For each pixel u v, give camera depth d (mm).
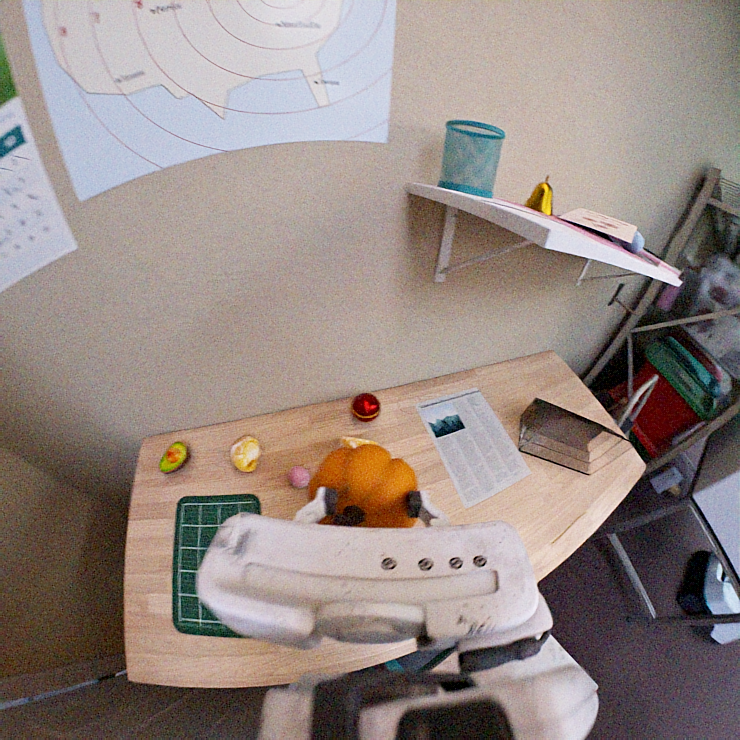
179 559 320
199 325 367
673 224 497
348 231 345
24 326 179
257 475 481
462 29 124
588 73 151
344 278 406
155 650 180
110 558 582
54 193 111
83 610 317
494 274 493
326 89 176
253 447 500
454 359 680
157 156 162
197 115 149
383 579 103
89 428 397
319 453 532
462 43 141
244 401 541
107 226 186
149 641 188
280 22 95
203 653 207
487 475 503
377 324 506
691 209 445
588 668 469
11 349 178
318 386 586
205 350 407
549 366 776
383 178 293
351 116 212
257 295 373
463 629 72
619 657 446
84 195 140
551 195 269
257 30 95
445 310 533
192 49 86
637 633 502
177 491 420
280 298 393
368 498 186
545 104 211
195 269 298
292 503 448
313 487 207
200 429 541
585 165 307
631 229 243
